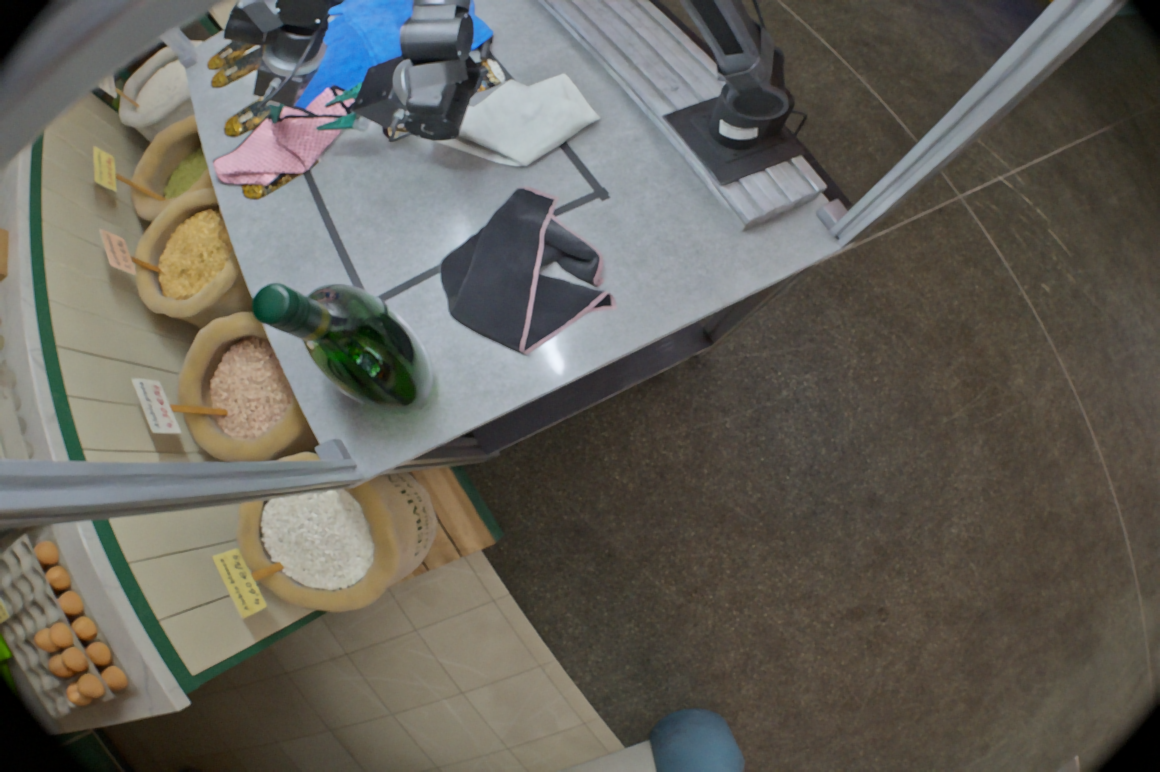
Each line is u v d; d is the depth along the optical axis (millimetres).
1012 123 1752
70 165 1013
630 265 691
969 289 1637
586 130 722
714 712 1439
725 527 1531
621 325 680
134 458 924
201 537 1007
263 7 419
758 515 1535
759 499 1542
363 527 1032
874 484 1545
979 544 1508
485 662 1470
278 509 1041
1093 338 1611
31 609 533
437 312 683
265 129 725
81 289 955
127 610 639
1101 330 1616
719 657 1469
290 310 401
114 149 1270
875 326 1618
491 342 677
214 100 746
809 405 1582
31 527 632
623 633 1485
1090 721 1355
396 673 1461
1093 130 1766
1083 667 1408
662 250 694
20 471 183
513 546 1526
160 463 309
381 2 744
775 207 662
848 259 1650
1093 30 218
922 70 1782
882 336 1613
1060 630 1442
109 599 618
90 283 998
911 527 1522
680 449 1566
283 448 1069
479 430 1340
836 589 1497
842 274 1643
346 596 980
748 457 1561
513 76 738
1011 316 1623
